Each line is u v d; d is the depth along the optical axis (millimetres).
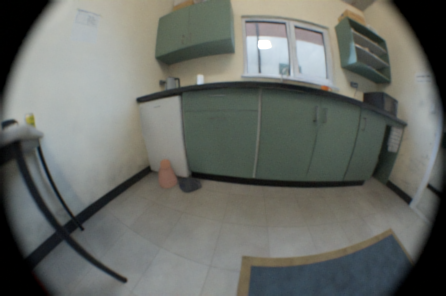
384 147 610
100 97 569
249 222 658
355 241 288
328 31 654
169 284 277
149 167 1241
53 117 229
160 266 354
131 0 359
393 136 367
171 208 765
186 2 715
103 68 510
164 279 295
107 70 553
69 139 369
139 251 400
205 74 1286
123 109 823
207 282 313
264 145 850
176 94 933
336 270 208
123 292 160
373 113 461
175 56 1092
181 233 572
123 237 447
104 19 280
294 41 892
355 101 488
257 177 952
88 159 530
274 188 985
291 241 475
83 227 361
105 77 558
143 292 202
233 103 802
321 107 638
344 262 220
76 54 242
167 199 856
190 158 1049
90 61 377
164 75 1293
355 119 558
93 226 419
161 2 690
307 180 846
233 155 938
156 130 1030
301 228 541
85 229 363
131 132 957
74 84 324
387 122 400
